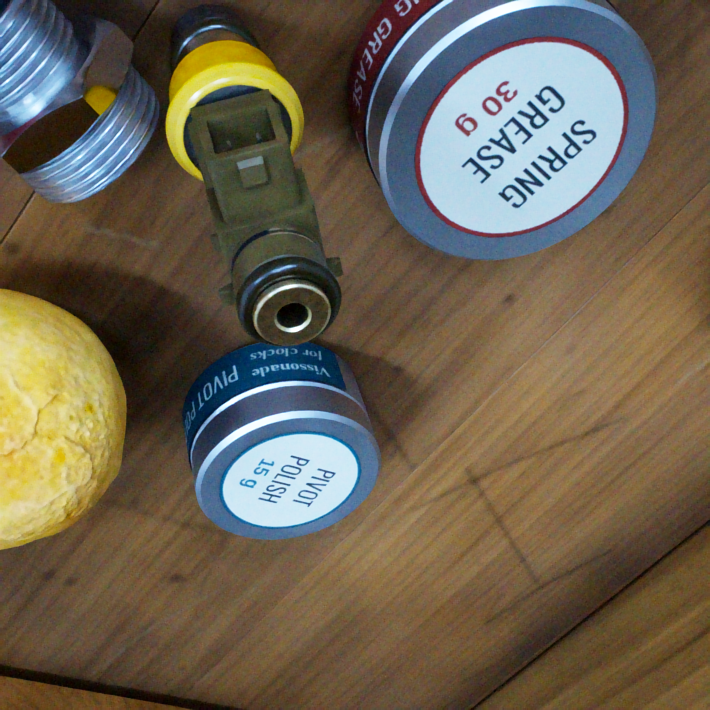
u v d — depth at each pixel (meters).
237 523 0.236
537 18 0.167
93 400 0.188
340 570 0.304
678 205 0.238
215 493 0.227
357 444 0.228
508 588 0.333
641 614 0.340
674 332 0.268
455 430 0.273
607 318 0.258
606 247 0.241
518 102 0.177
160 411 0.242
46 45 0.157
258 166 0.127
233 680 0.331
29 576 0.272
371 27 0.185
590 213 0.198
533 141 0.184
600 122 0.184
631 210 0.235
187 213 0.207
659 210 0.237
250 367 0.227
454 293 0.240
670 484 0.315
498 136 0.181
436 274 0.234
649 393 0.282
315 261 0.127
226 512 0.233
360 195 0.214
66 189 0.168
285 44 0.188
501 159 0.185
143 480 0.257
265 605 0.307
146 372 0.233
